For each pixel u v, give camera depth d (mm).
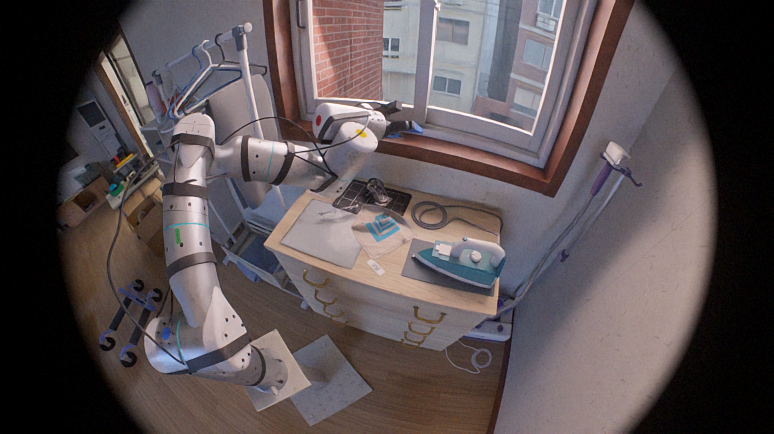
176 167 265
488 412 832
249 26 396
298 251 717
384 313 852
